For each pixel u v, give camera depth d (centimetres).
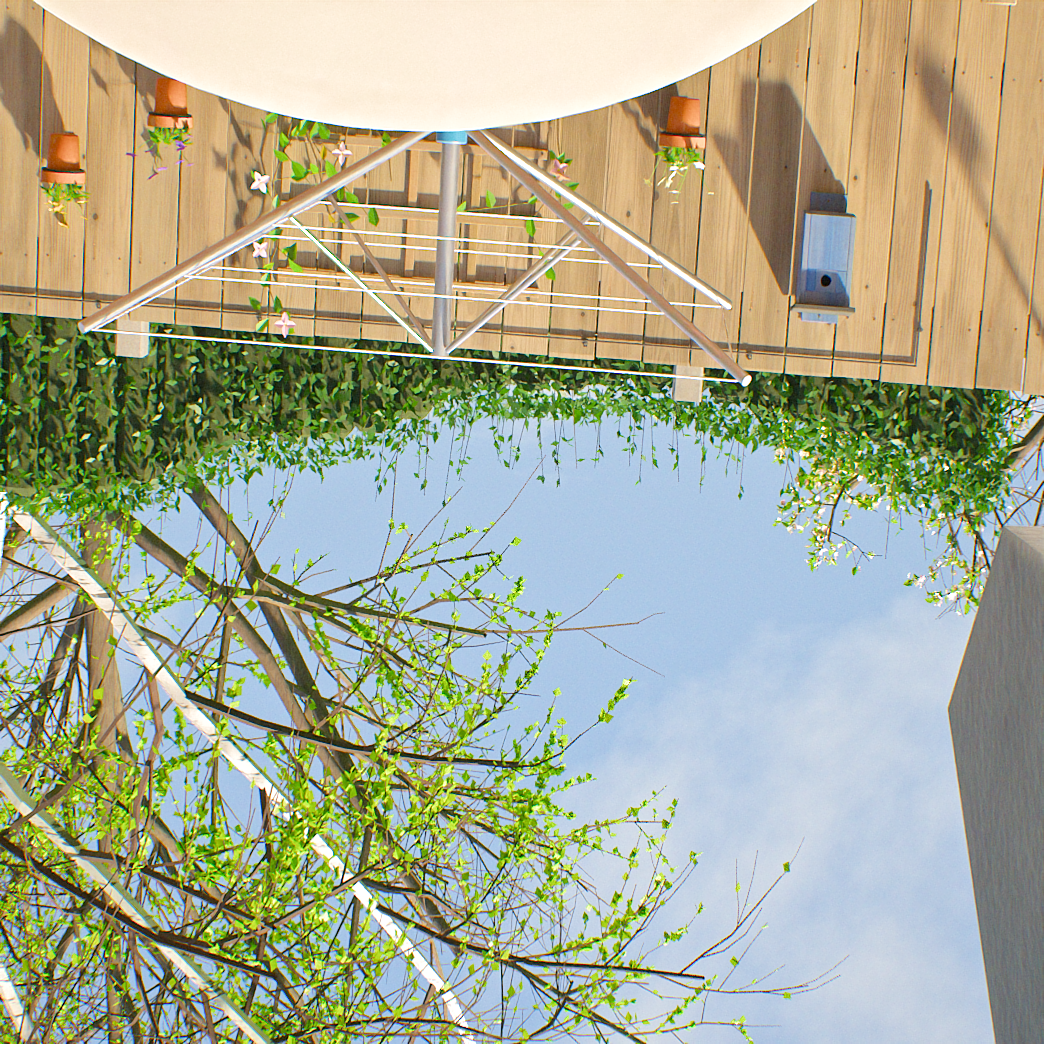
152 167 733.7
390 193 730.6
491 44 20.4
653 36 20.5
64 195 732.8
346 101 20.3
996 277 723.6
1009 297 724.4
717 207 725.3
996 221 721.0
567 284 731.9
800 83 717.9
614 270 730.3
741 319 730.4
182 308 739.2
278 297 737.9
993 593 8.2
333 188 594.3
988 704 8.3
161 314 740.9
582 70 20.5
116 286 740.3
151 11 20.0
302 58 20.2
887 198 721.8
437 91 20.4
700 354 732.8
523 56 20.4
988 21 711.7
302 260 735.6
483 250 731.7
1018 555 7.9
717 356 550.9
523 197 728.3
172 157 732.9
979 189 719.8
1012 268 722.9
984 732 8.4
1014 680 8.0
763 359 731.9
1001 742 8.1
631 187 726.0
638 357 734.2
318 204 730.3
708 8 20.5
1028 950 7.7
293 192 732.4
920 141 718.5
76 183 722.1
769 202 724.1
